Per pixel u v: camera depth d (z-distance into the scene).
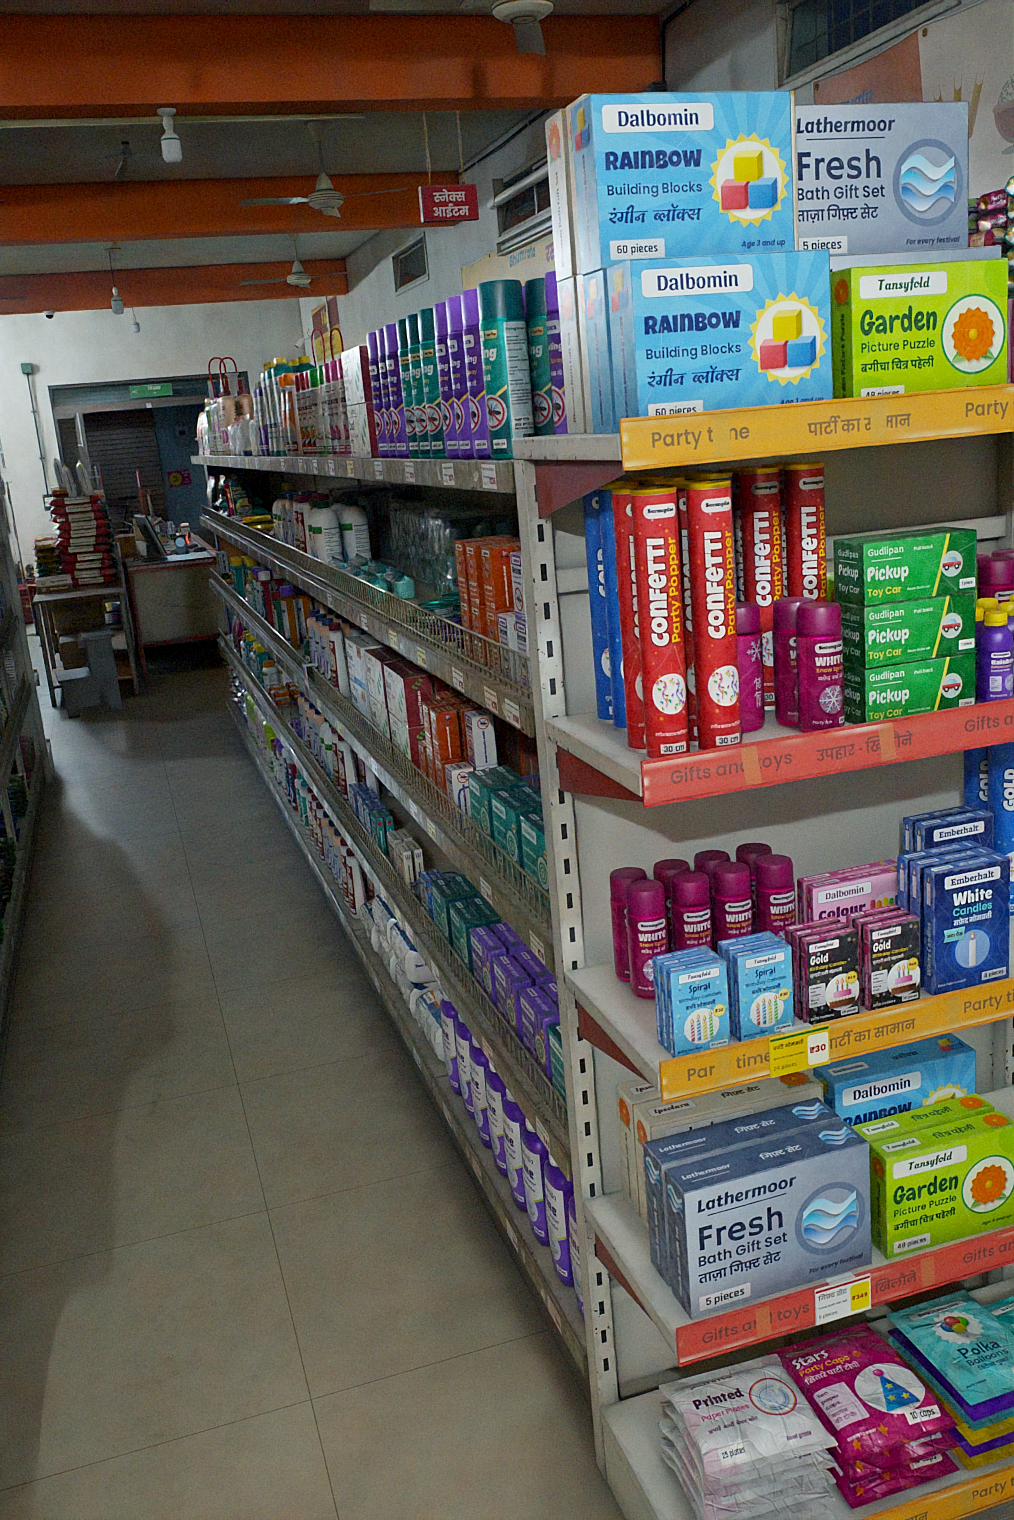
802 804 1.879
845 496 1.794
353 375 2.653
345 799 3.843
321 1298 2.482
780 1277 1.638
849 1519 1.730
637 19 5.850
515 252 8.207
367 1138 3.028
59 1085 3.414
